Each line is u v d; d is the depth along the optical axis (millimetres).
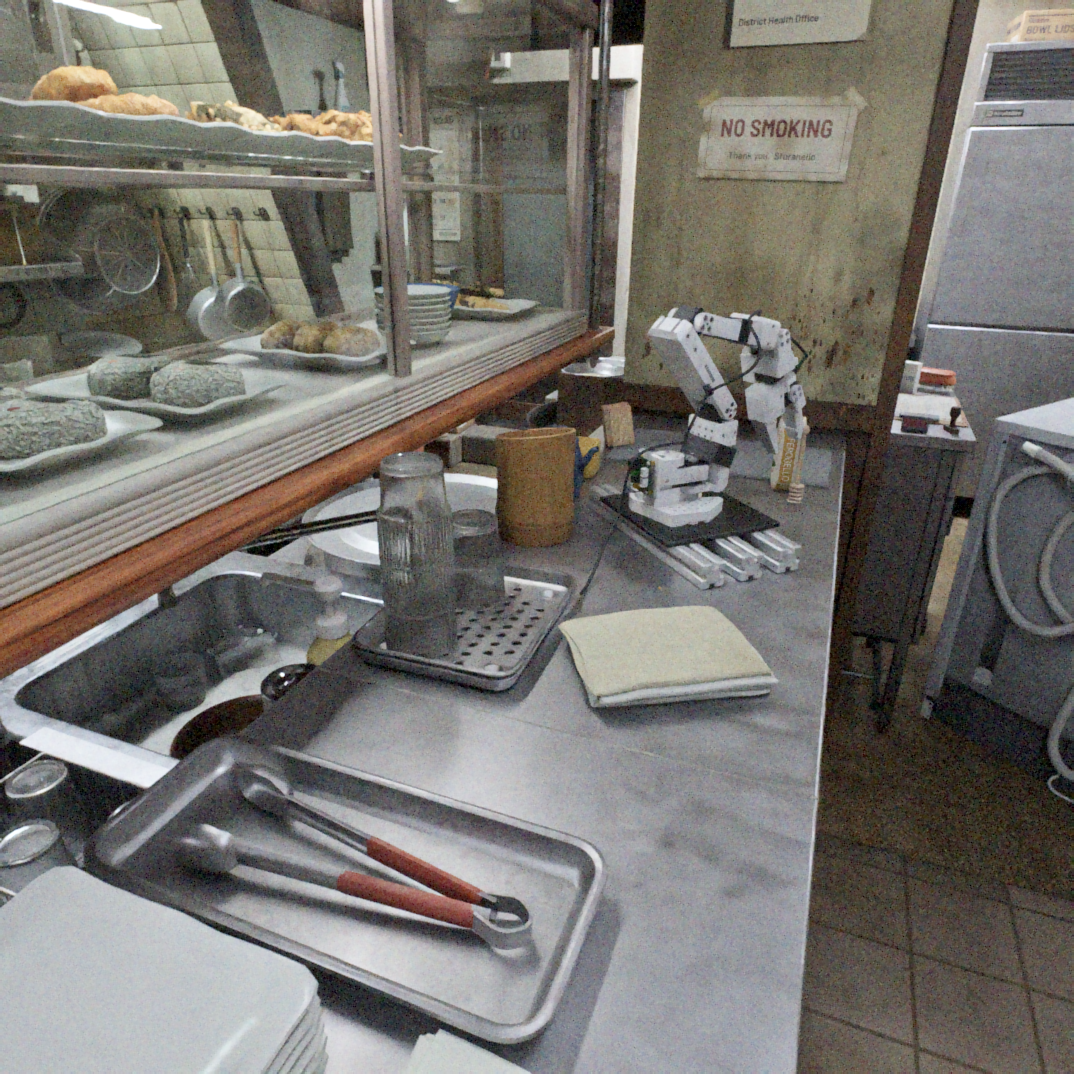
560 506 915
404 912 450
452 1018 372
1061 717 1832
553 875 475
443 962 420
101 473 516
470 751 583
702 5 1214
